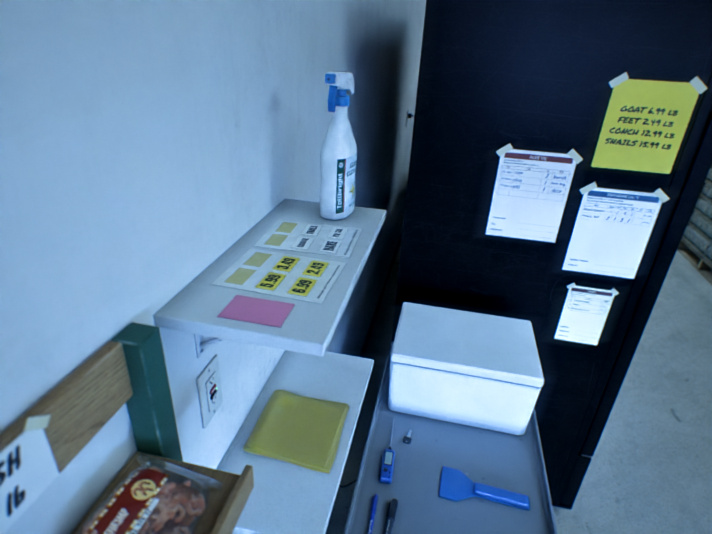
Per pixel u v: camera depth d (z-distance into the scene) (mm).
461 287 1615
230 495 542
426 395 1287
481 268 1568
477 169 1426
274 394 1074
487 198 1459
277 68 925
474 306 1637
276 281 714
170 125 603
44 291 443
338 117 895
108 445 569
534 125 1336
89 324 508
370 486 1121
